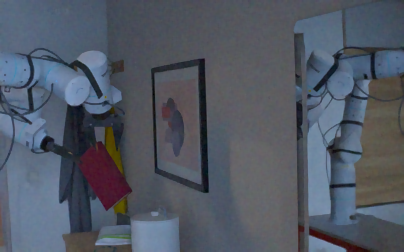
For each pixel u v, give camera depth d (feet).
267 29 5.834
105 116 6.822
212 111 7.357
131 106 11.364
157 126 9.538
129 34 11.271
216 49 7.131
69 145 12.672
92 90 6.494
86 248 8.787
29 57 6.135
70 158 7.592
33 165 12.882
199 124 7.597
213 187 7.450
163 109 9.175
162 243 7.093
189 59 8.072
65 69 6.356
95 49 13.220
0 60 5.829
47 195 13.008
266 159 6.004
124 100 11.909
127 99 11.655
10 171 12.672
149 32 9.921
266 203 6.048
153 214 7.299
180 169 8.518
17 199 12.744
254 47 6.136
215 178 7.370
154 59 9.703
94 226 13.381
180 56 8.430
